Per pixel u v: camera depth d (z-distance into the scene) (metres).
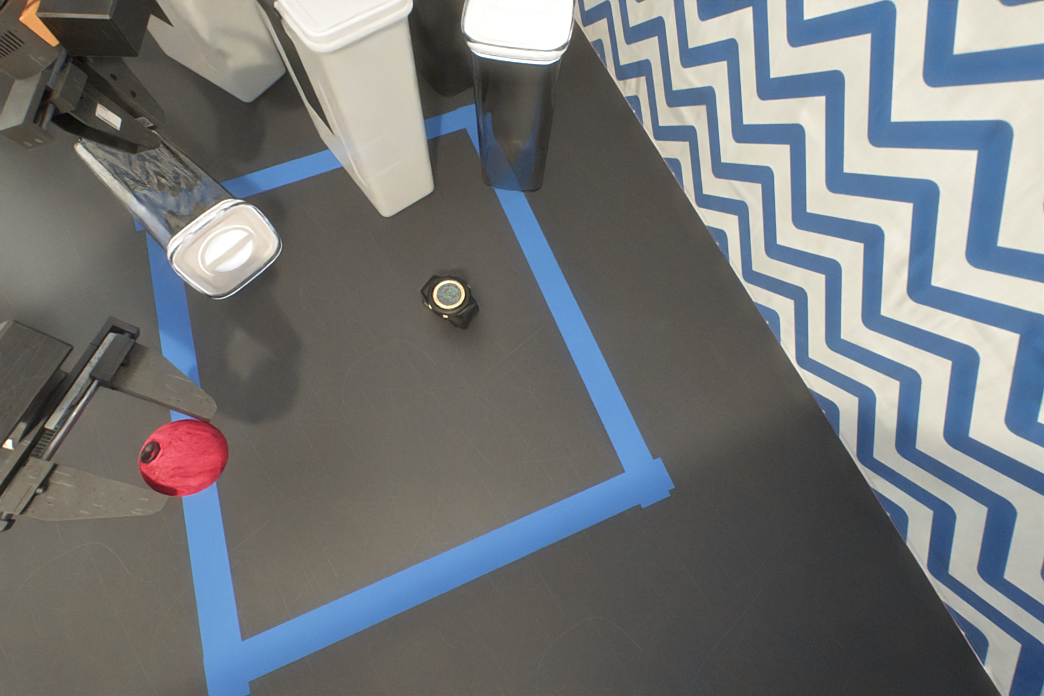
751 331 0.646
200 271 0.582
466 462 0.571
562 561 0.537
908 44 0.381
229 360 0.604
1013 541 0.439
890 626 0.527
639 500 0.563
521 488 0.563
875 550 0.554
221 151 0.717
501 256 0.672
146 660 0.490
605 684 0.497
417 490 0.558
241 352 0.608
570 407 0.600
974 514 0.466
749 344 0.639
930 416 0.474
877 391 0.522
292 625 0.505
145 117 0.462
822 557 0.549
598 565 0.537
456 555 0.535
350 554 0.531
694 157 0.674
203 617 0.505
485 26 0.507
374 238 0.674
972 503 0.464
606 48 0.787
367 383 0.600
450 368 0.611
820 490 0.575
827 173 0.487
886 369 0.502
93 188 0.686
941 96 0.372
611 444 0.585
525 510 0.555
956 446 0.459
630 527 0.552
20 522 0.530
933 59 0.368
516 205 0.703
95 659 0.488
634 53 0.721
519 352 0.623
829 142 0.473
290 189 0.698
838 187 0.481
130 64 0.771
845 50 0.428
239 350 0.609
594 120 0.766
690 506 0.563
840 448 0.594
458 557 0.534
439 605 0.517
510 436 0.584
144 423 0.573
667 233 0.696
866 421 0.550
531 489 0.563
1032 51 0.315
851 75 0.431
